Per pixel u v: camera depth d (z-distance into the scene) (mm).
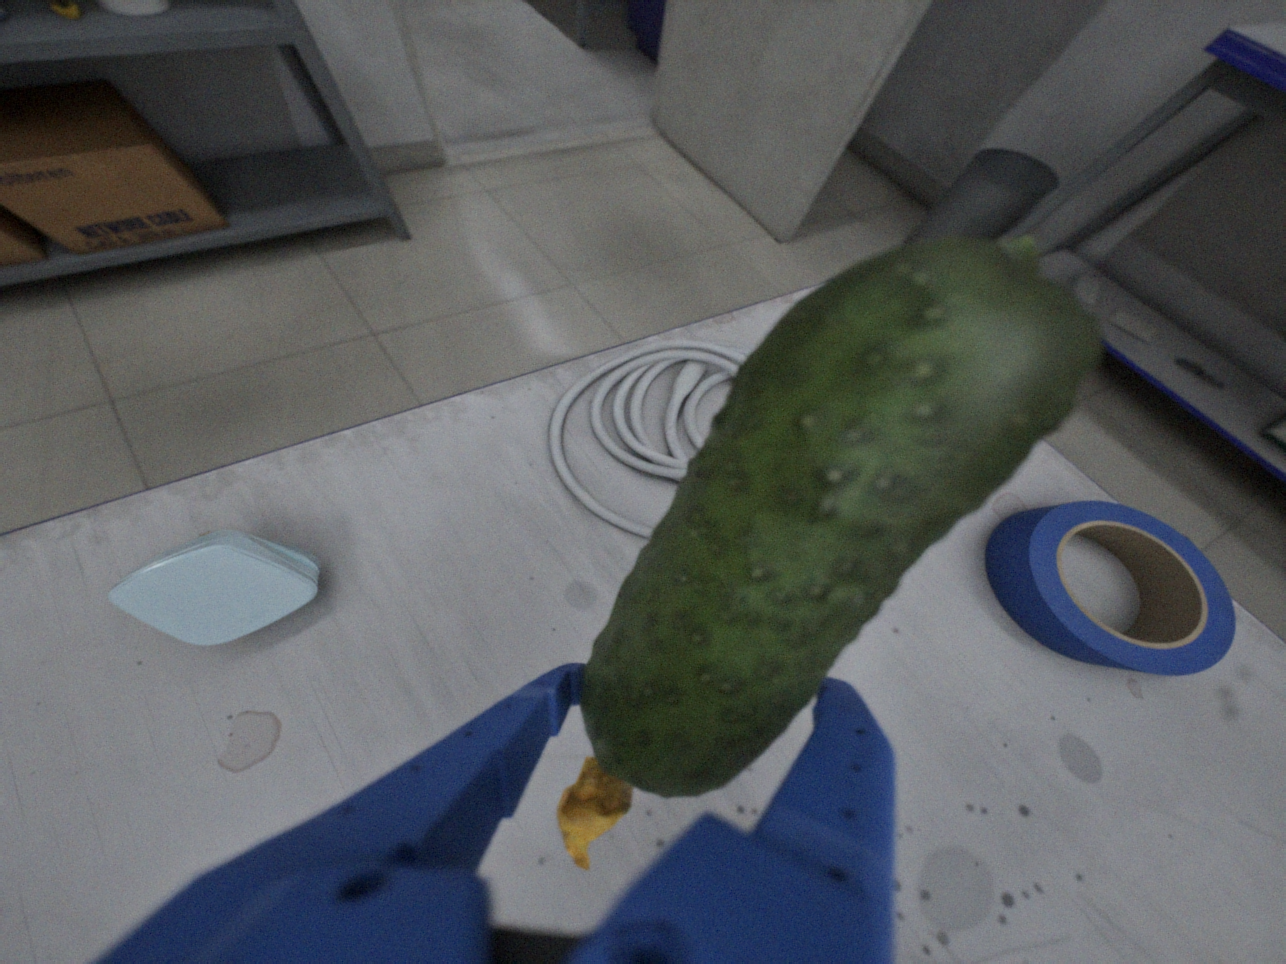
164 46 744
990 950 165
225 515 198
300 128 1181
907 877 171
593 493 224
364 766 166
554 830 165
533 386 247
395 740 170
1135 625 228
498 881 157
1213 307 1240
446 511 211
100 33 708
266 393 1019
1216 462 1289
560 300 1250
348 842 52
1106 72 1156
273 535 197
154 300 1089
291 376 1045
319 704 172
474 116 1572
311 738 167
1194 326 1291
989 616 222
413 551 201
